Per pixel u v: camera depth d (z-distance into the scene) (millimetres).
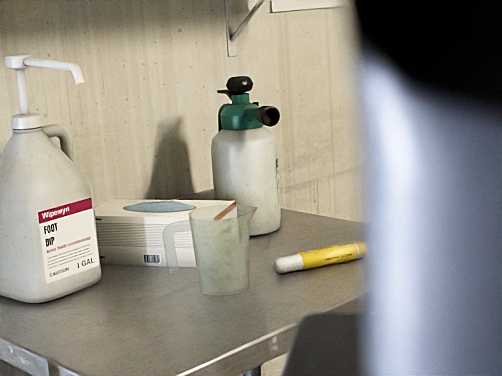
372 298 67
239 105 1628
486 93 55
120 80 1688
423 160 58
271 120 1553
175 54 1777
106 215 1508
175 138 1803
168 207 1514
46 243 1326
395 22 56
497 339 58
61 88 1597
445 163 57
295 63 2033
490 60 54
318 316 285
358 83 62
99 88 1656
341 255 1444
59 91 1595
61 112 1603
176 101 1793
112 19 1658
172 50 1770
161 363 1099
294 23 2014
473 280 58
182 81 1798
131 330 1216
